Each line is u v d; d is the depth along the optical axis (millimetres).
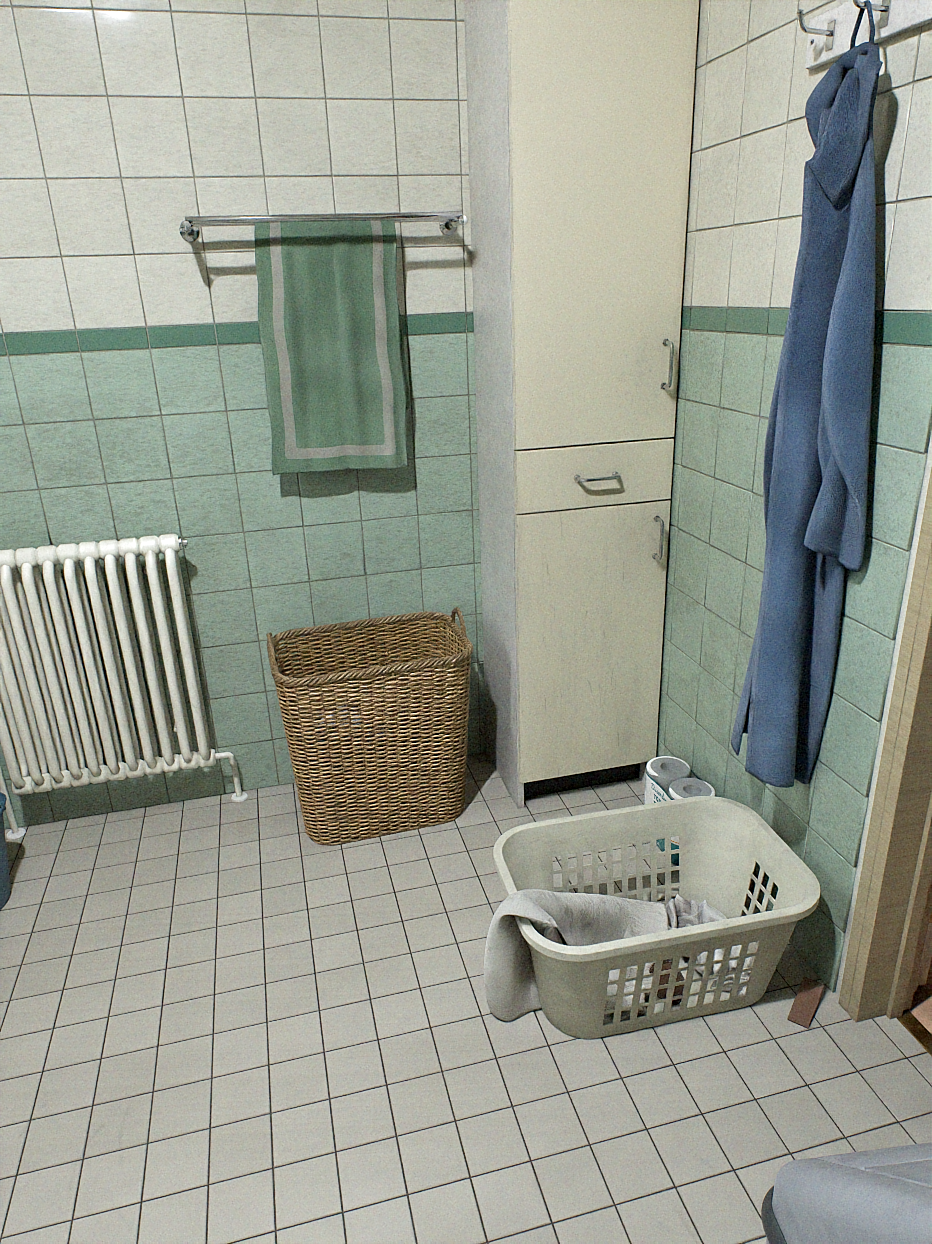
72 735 2187
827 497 1386
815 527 1408
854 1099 1458
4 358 1898
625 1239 1258
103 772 2200
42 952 1859
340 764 2080
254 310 1989
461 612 2173
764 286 1600
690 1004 1656
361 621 2290
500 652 2275
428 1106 1474
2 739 2074
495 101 1746
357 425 2066
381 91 1893
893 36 1220
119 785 2335
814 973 1724
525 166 1708
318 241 1900
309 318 1952
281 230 1871
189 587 2186
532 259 1776
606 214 1781
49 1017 1689
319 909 1957
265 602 2250
